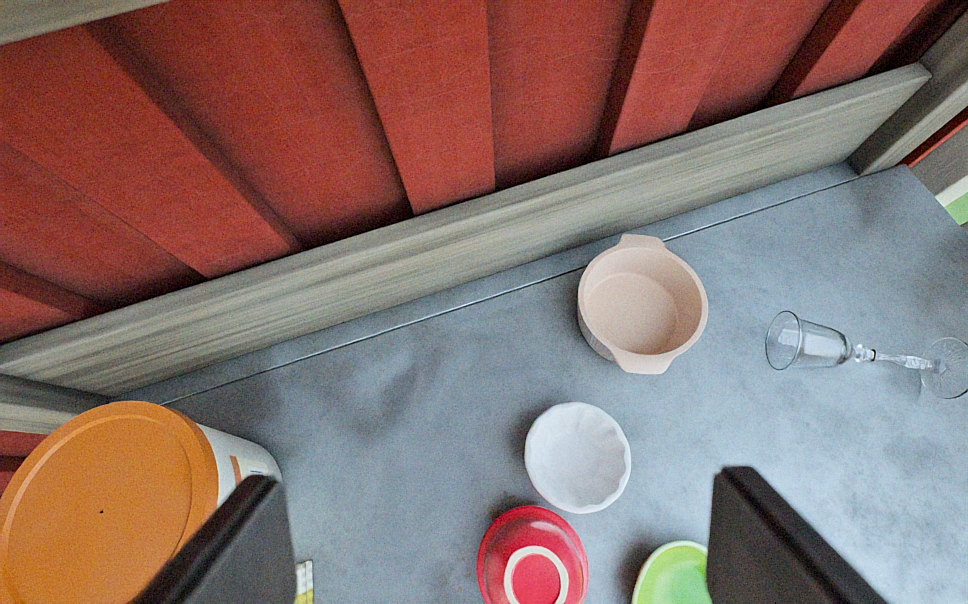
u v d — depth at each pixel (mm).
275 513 90
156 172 251
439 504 376
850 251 442
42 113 204
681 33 283
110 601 251
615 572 350
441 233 357
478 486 380
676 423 390
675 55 298
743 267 442
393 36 225
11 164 244
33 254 304
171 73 228
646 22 270
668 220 467
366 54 229
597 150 394
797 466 372
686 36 286
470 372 418
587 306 427
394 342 433
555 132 363
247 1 210
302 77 252
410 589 354
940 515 352
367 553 365
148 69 223
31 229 286
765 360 406
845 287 428
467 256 405
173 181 260
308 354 434
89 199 279
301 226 367
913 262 434
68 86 198
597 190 374
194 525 262
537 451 361
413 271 398
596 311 424
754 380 400
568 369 414
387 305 443
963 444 371
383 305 440
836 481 366
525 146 367
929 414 381
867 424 381
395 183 357
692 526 359
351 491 384
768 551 74
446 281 437
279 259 350
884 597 59
